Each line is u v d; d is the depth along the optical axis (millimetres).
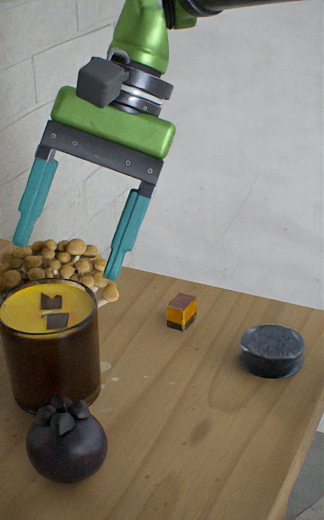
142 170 555
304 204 1542
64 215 1451
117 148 551
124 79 522
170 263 1768
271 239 1617
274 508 517
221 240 1675
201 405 621
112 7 1451
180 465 559
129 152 552
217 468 555
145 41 536
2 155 1215
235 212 1625
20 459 566
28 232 571
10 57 1175
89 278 694
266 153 1525
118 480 546
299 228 1574
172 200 1682
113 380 653
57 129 547
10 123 1224
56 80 1319
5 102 1191
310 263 1602
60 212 1434
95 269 730
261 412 610
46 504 524
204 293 775
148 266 1802
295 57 1397
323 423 1797
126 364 673
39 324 581
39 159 560
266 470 551
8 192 1255
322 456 1737
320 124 1441
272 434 586
